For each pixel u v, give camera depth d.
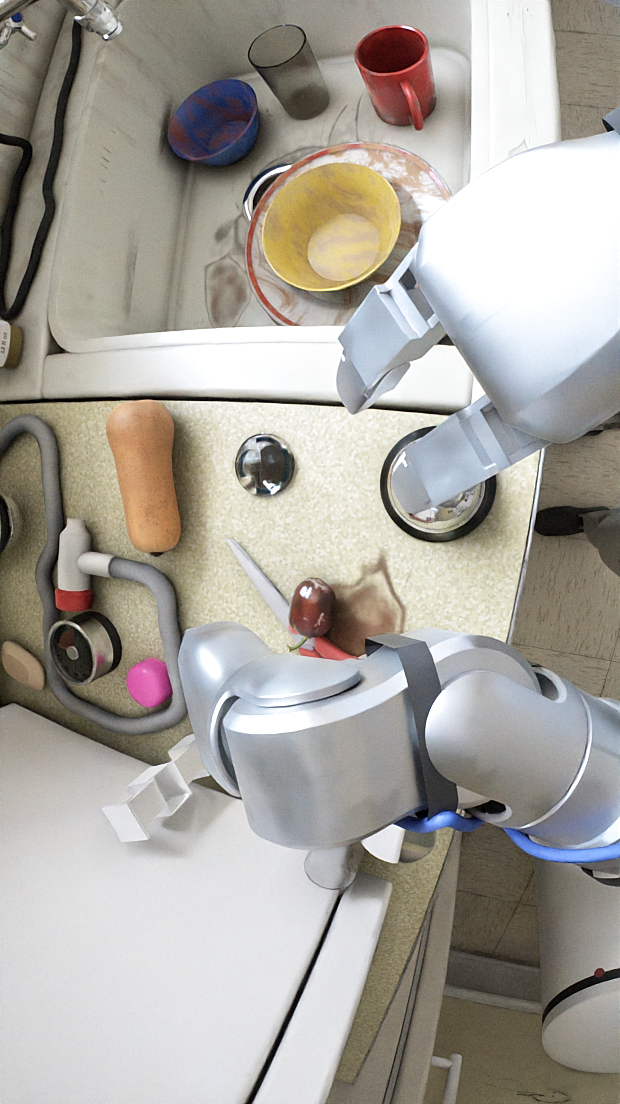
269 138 0.497
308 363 0.348
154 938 0.270
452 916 0.882
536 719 0.131
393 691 0.133
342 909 0.316
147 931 0.274
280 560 0.391
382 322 0.165
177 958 0.257
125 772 0.447
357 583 0.371
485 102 0.260
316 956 0.291
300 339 0.347
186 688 0.231
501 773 0.128
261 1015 0.224
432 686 0.132
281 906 0.312
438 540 0.337
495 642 0.141
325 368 0.344
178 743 0.444
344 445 0.355
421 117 0.387
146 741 0.483
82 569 0.439
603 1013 0.562
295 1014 0.229
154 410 0.363
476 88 0.259
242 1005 0.229
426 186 0.420
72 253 0.425
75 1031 0.192
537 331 0.117
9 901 0.271
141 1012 0.214
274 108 0.485
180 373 0.387
